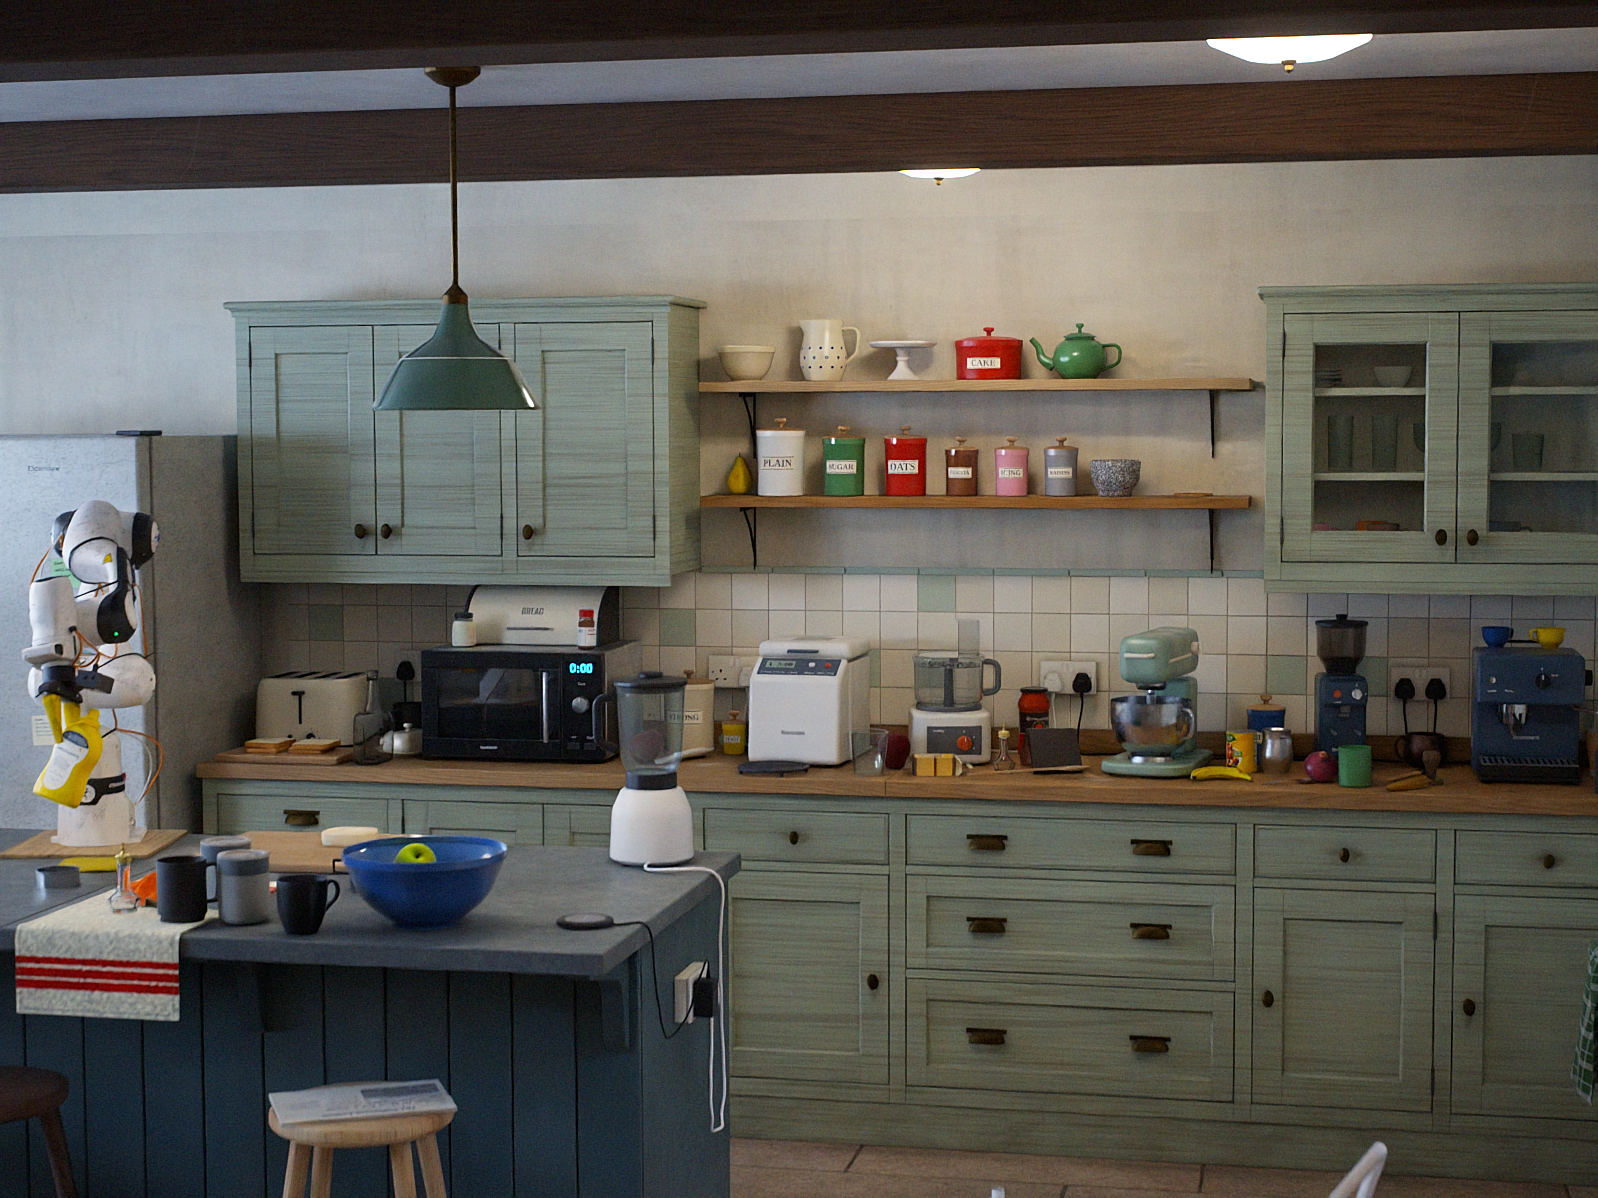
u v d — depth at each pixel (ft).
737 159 16.746
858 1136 20.494
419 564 21.807
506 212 22.546
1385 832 19.427
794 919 20.487
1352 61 15.091
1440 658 21.095
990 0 10.078
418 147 17.203
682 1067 15.615
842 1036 20.474
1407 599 21.117
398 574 21.860
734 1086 20.670
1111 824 19.866
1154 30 10.207
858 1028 20.441
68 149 17.742
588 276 22.433
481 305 21.458
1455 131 15.776
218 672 22.152
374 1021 14.985
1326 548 20.191
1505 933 19.315
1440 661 21.096
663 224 22.254
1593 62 15.171
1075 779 20.139
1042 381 20.931
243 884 14.397
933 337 21.827
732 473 22.003
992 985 20.158
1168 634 20.395
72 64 11.044
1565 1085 19.304
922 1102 20.348
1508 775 19.773
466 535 21.699
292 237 22.985
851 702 21.093
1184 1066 19.908
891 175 21.799
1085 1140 20.104
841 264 21.948
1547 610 20.885
